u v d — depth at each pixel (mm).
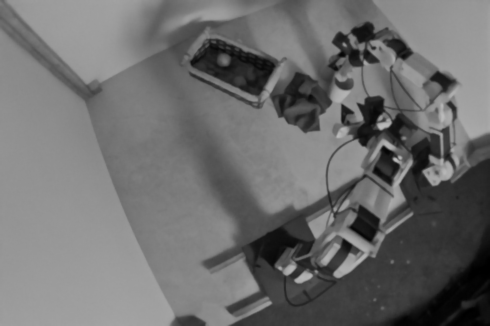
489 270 1246
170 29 901
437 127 640
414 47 982
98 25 717
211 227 842
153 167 883
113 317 474
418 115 931
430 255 1527
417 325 1279
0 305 241
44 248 388
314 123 887
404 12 929
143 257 805
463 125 919
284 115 913
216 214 851
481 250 1522
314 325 1444
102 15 692
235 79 899
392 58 625
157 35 896
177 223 844
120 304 529
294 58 976
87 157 755
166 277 805
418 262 1519
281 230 815
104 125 916
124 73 963
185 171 881
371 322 1440
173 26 895
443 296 1452
